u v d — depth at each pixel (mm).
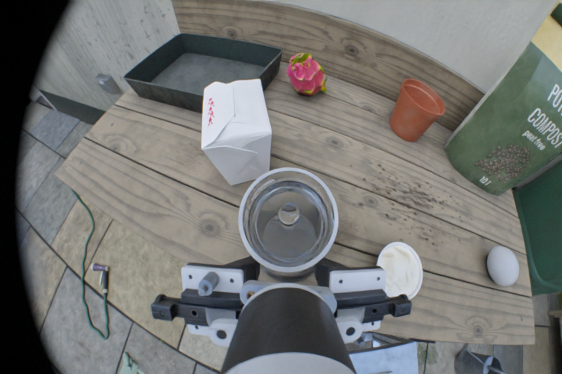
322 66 452
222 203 270
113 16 365
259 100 226
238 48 400
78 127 1046
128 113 298
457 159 401
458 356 965
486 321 271
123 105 303
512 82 244
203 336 793
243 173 268
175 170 273
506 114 269
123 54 500
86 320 600
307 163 333
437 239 324
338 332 74
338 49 406
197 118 327
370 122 417
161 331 737
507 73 250
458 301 279
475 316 272
